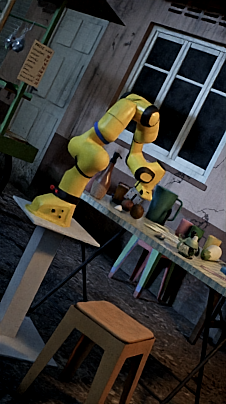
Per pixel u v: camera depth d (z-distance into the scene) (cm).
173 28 518.4
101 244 515.9
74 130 570.6
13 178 628.6
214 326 398.5
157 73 527.9
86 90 571.9
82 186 248.1
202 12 498.0
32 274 252.5
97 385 203.1
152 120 252.0
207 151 474.9
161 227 291.3
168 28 527.5
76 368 243.6
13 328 257.7
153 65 533.2
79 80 593.4
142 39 538.4
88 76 574.4
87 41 597.1
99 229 521.2
